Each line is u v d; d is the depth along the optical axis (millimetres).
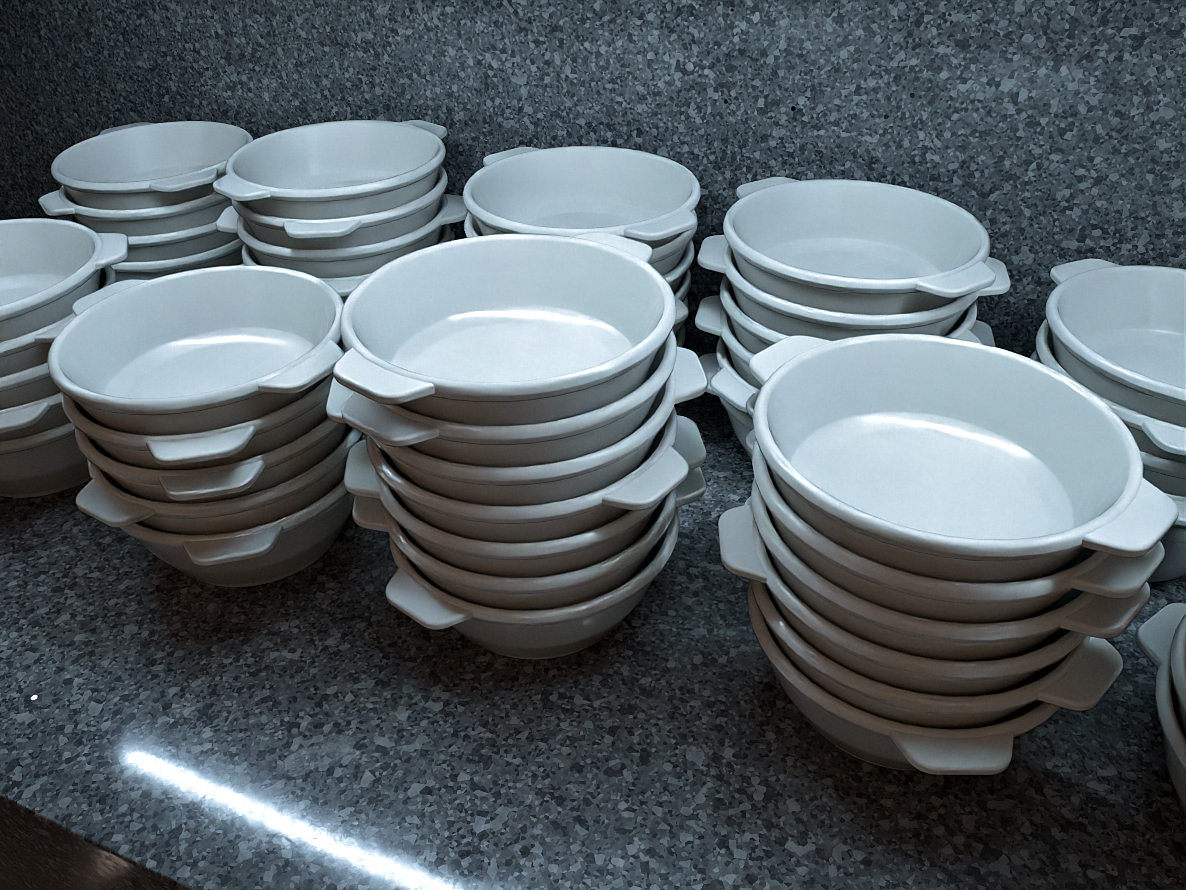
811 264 526
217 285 495
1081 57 481
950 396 392
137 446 401
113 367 464
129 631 453
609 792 380
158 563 492
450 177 671
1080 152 505
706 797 377
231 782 385
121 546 503
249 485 408
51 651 443
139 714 413
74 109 778
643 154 578
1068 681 335
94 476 439
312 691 423
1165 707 346
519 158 577
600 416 347
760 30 536
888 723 342
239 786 383
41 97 785
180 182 601
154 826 368
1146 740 396
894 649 328
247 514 432
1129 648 437
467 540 372
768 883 348
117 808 375
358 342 354
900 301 443
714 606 463
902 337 391
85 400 396
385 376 336
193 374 472
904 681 332
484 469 349
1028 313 563
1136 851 355
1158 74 471
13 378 478
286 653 441
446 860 356
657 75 573
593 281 428
